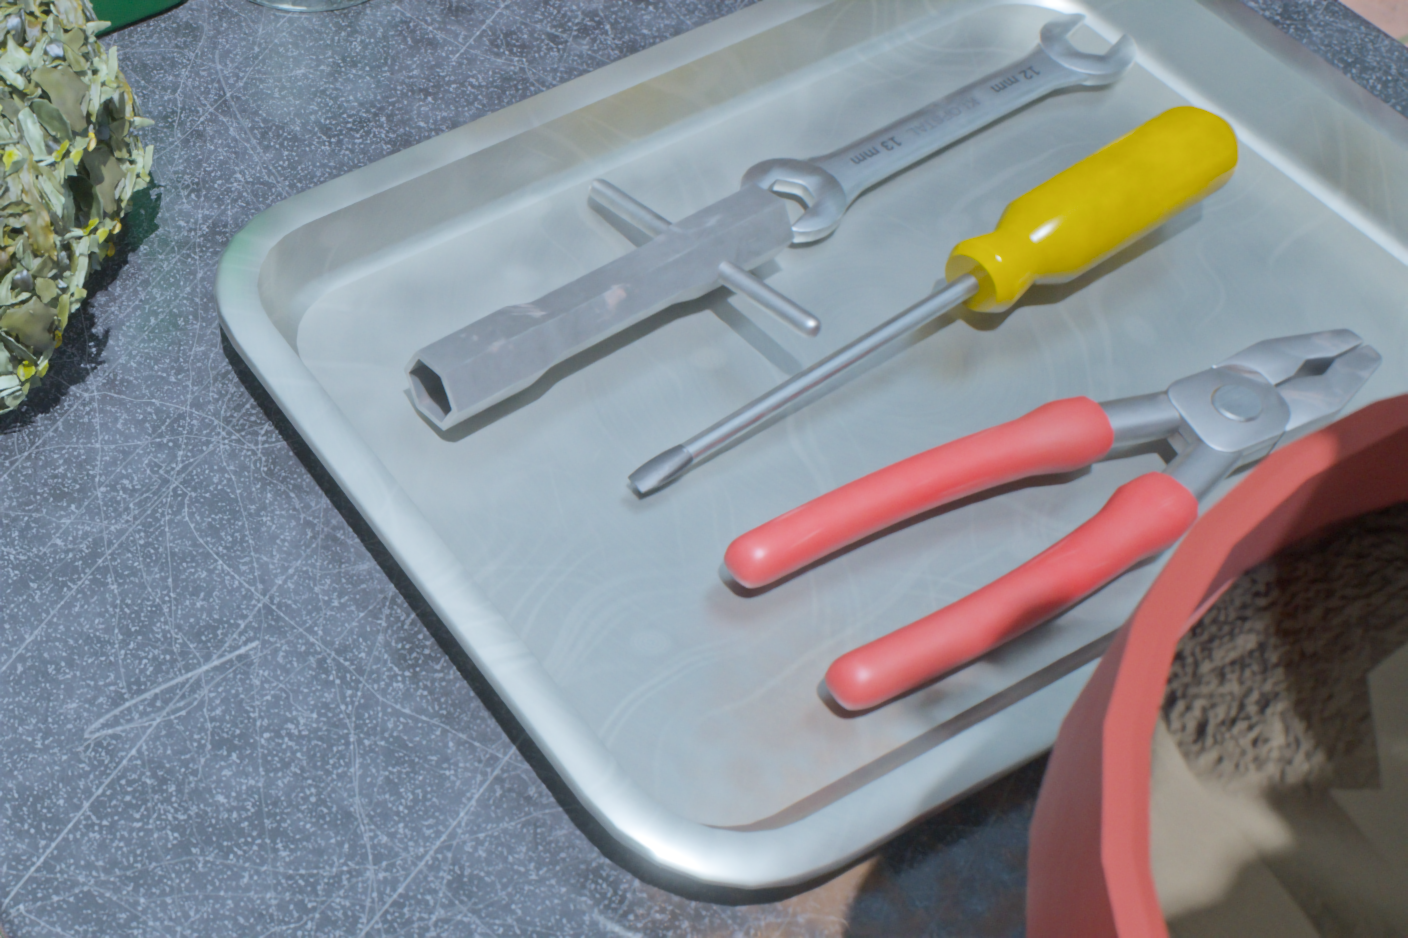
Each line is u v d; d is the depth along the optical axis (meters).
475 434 0.520
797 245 0.556
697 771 0.456
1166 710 0.294
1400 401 0.296
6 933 0.446
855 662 0.452
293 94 0.606
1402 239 0.542
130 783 0.463
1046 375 0.522
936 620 0.457
